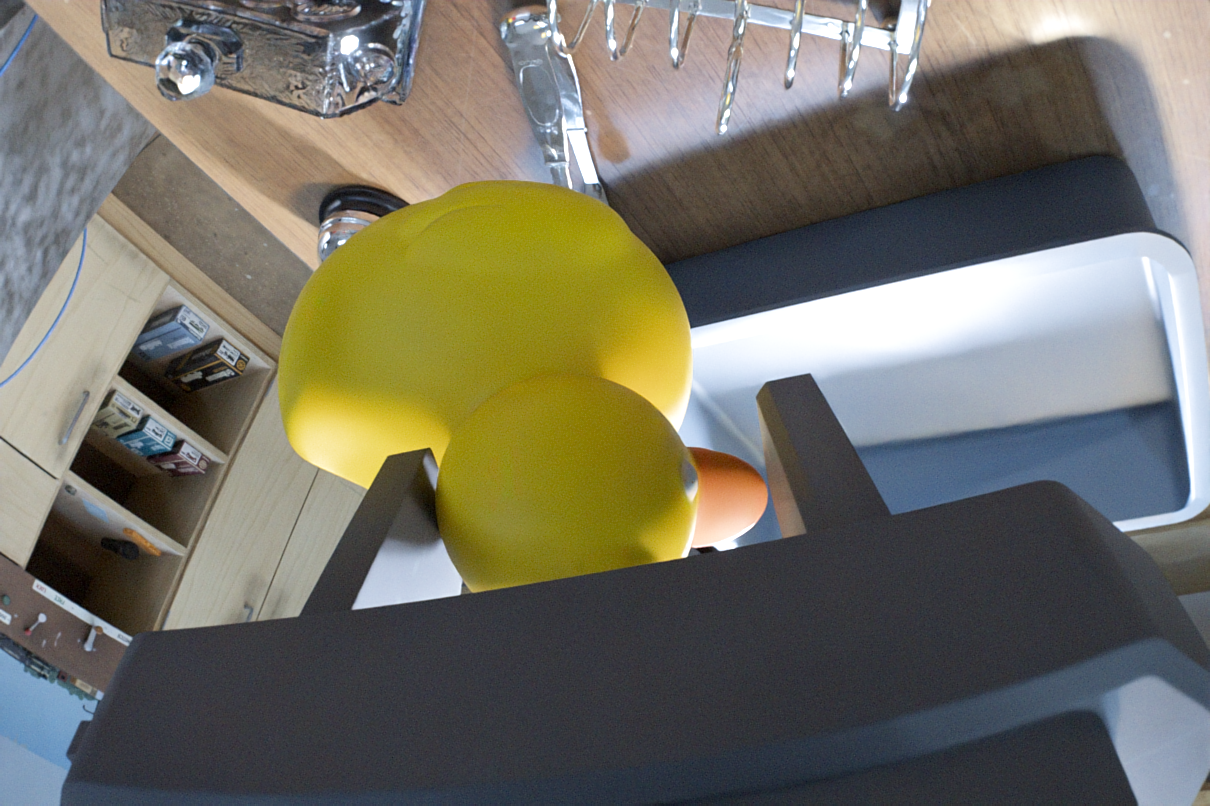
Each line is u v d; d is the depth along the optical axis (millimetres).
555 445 118
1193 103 311
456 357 144
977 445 582
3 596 1468
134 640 79
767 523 666
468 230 144
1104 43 310
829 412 117
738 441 662
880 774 52
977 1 321
